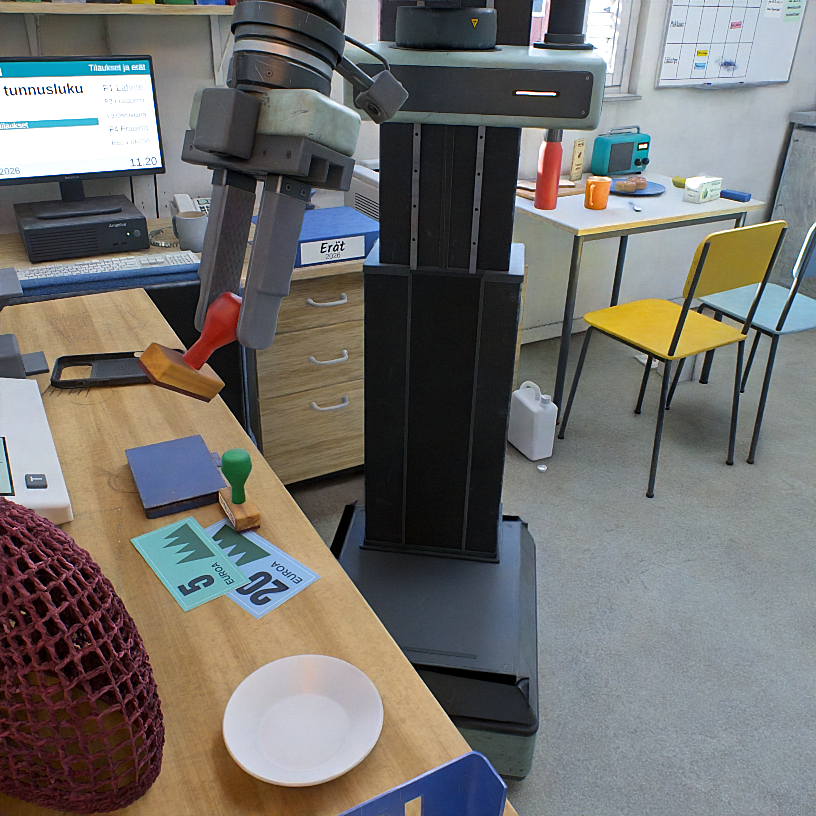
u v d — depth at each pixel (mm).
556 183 2551
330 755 517
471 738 1424
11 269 1149
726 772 1543
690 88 3261
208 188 2474
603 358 3305
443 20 1020
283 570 692
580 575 2060
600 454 2609
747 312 2545
